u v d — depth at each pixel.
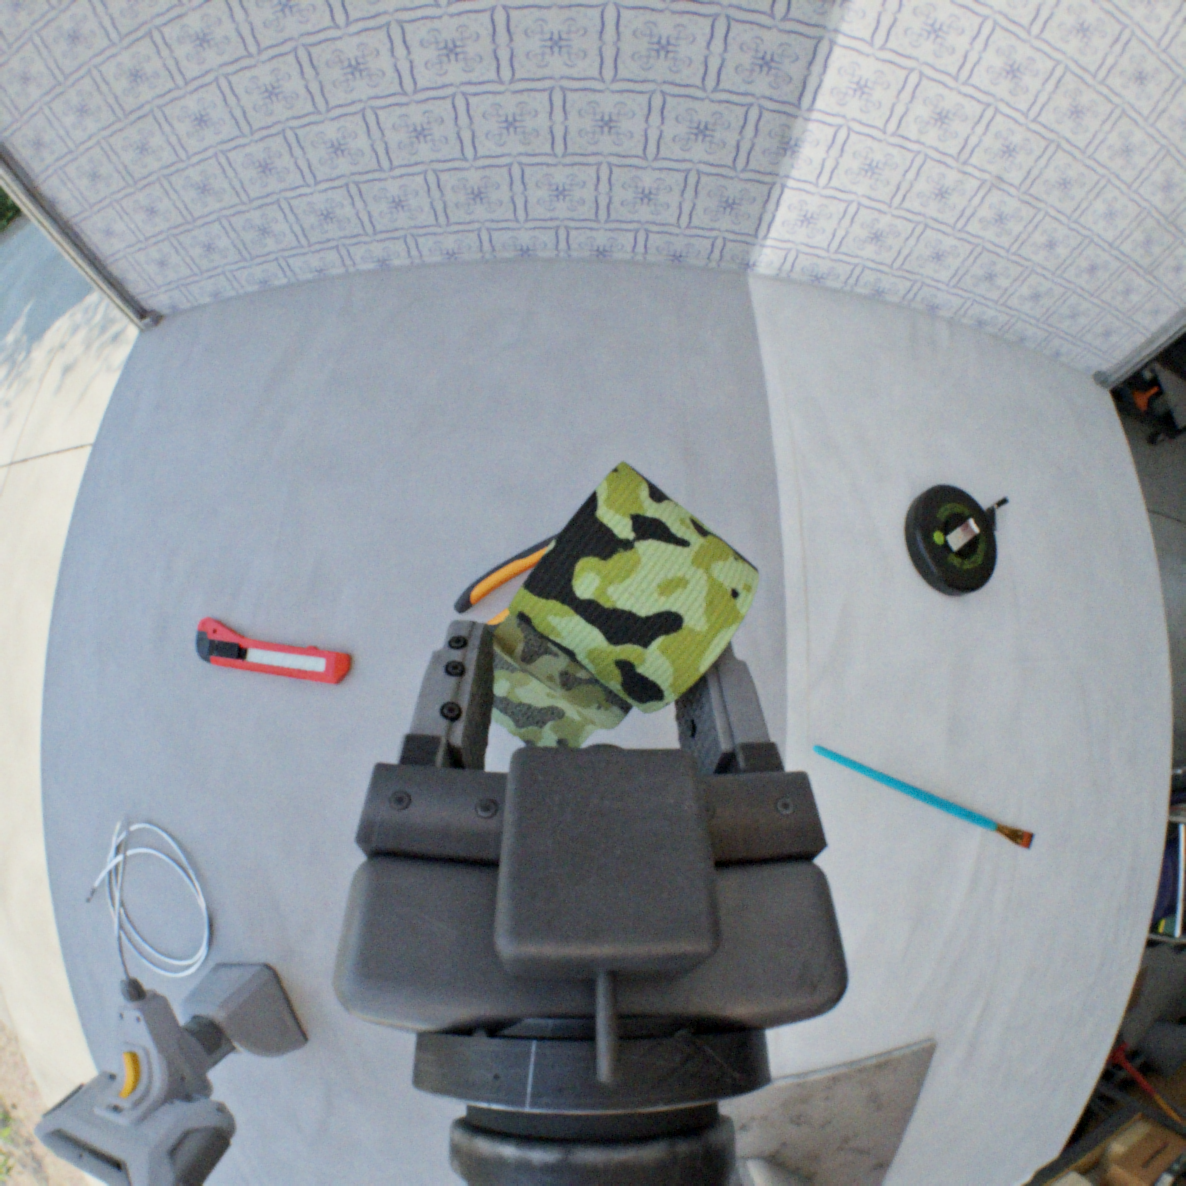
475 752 0.135
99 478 0.428
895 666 0.391
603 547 0.126
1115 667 0.389
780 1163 0.272
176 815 0.356
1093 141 0.176
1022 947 0.327
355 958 0.069
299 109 0.264
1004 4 0.104
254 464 0.427
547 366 0.447
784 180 0.354
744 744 0.117
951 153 0.268
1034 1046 0.291
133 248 0.355
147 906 0.332
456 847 0.089
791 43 0.214
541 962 0.059
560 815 0.074
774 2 0.181
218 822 0.357
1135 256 0.264
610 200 0.403
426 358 0.450
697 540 0.134
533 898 0.063
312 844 0.357
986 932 0.335
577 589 0.128
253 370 0.452
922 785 0.369
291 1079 0.299
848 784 0.371
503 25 0.219
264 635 0.393
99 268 0.356
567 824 0.073
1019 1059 0.289
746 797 0.100
